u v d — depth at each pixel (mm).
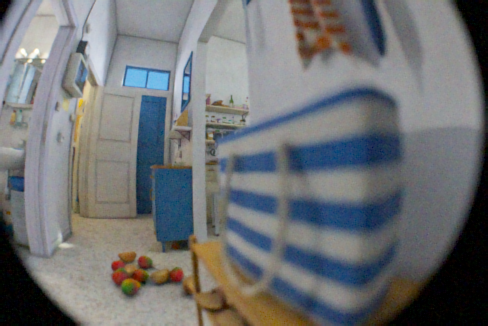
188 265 1225
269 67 721
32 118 1005
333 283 173
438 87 217
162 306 700
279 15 672
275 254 218
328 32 376
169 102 3399
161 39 3564
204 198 1676
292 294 226
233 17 3095
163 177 1573
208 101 2963
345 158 194
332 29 376
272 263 217
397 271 227
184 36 3029
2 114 1136
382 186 168
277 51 678
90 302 569
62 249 1029
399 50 286
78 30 1424
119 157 2544
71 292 584
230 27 3358
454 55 182
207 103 2947
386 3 297
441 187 199
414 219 232
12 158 856
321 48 450
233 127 3181
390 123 195
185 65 2402
